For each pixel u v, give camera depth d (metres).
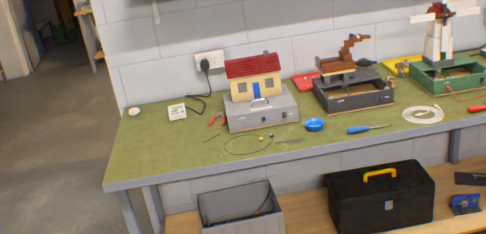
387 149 2.707
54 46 7.982
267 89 2.051
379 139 1.787
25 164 3.992
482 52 2.337
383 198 2.202
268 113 1.947
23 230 3.086
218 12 2.259
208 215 2.515
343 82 2.086
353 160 2.713
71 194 3.430
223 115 2.114
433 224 2.280
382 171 2.278
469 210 2.314
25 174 3.822
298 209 2.568
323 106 2.040
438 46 2.055
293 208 2.583
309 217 2.490
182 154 1.868
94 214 3.151
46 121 4.834
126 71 2.337
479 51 2.427
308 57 2.409
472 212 2.301
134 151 1.952
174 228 2.573
